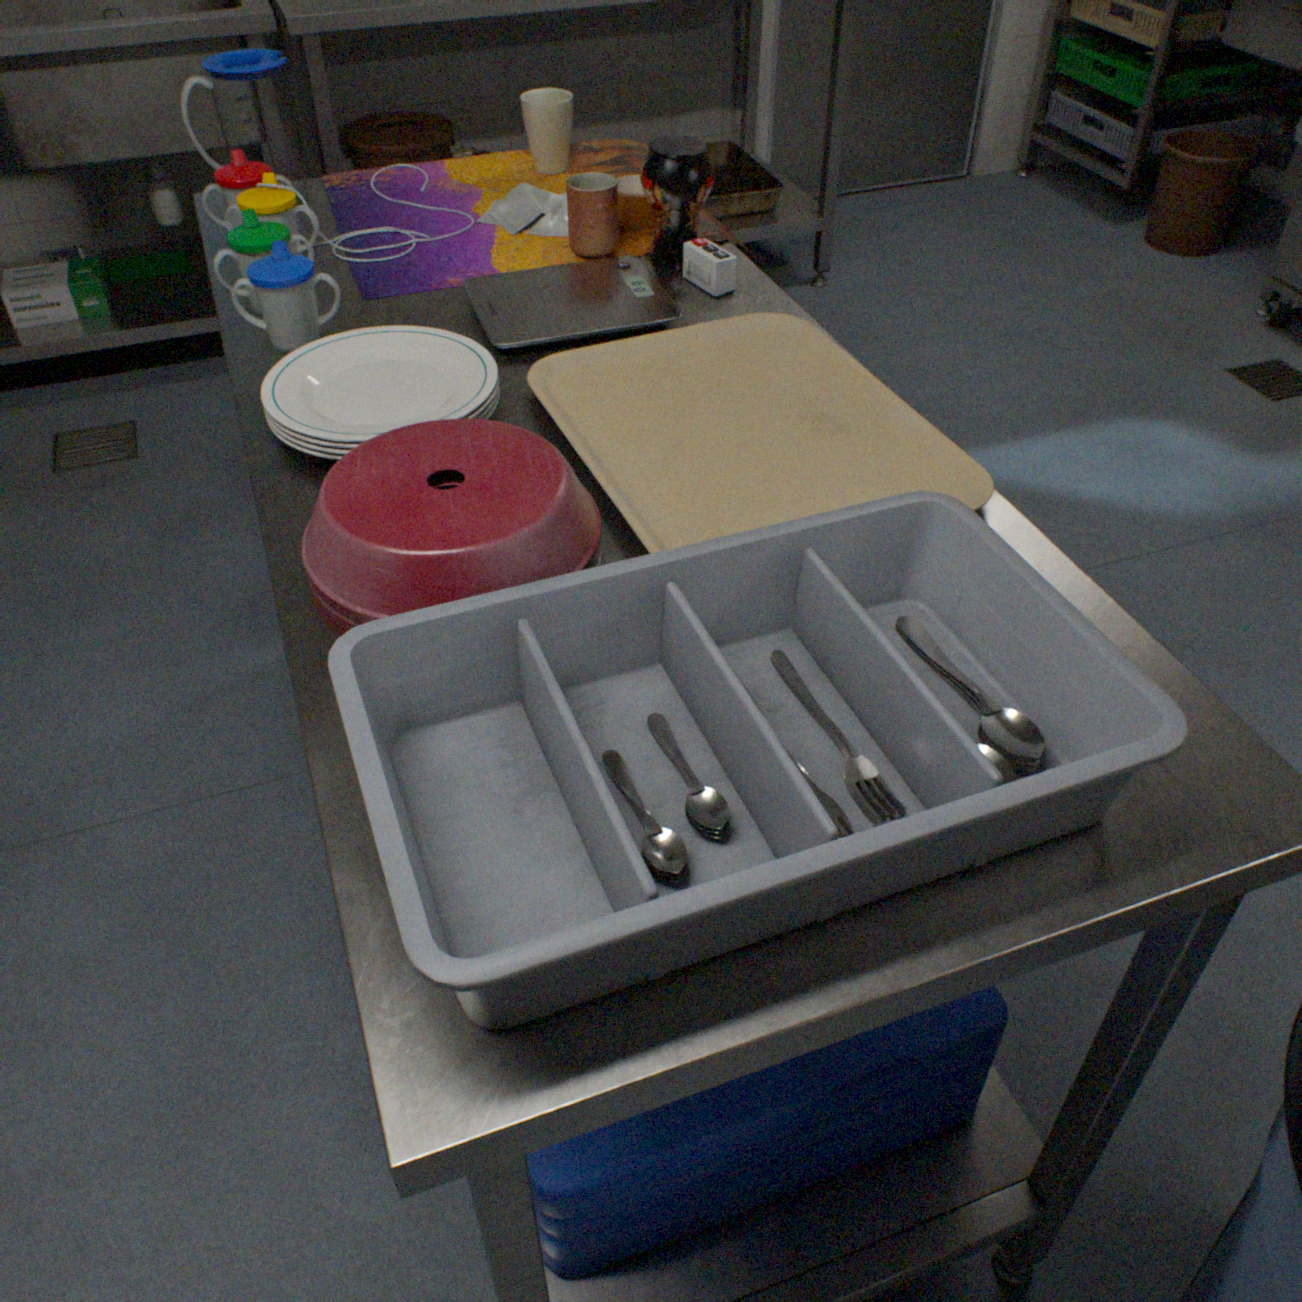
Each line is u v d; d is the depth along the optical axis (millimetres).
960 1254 1252
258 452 1210
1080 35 4084
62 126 2666
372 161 2987
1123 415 2979
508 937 755
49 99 2625
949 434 2910
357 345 1302
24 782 2037
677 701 921
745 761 817
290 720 2151
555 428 1245
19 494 2719
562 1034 707
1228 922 932
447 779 859
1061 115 4063
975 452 2846
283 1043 1659
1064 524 2616
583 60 3540
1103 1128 1151
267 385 1224
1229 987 1723
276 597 1028
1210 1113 1577
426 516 954
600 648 920
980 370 3162
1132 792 853
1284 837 821
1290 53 3155
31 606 2406
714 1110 1136
